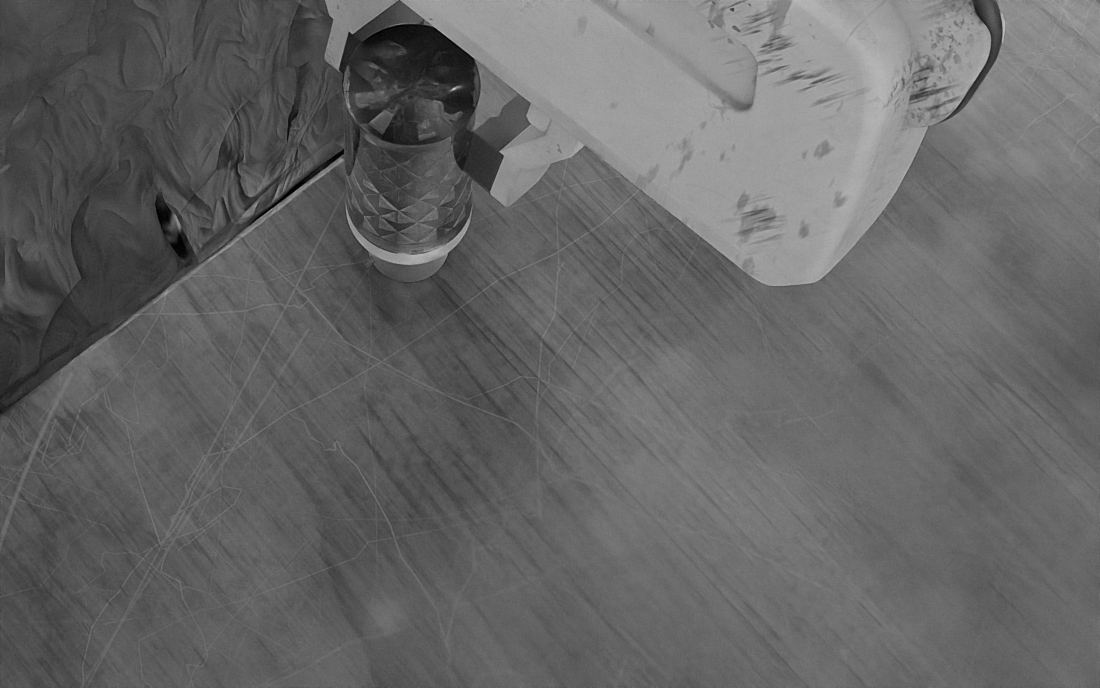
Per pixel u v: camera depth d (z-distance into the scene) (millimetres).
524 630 480
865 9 356
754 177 385
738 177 388
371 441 502
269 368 511
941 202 536
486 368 512
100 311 1059
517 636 479
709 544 491
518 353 514
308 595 483
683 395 509
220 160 1056
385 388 509
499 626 480
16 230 980
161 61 975
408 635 479
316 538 490
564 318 519
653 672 476
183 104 1005
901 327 519
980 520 495
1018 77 555
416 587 484
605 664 476
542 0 399
